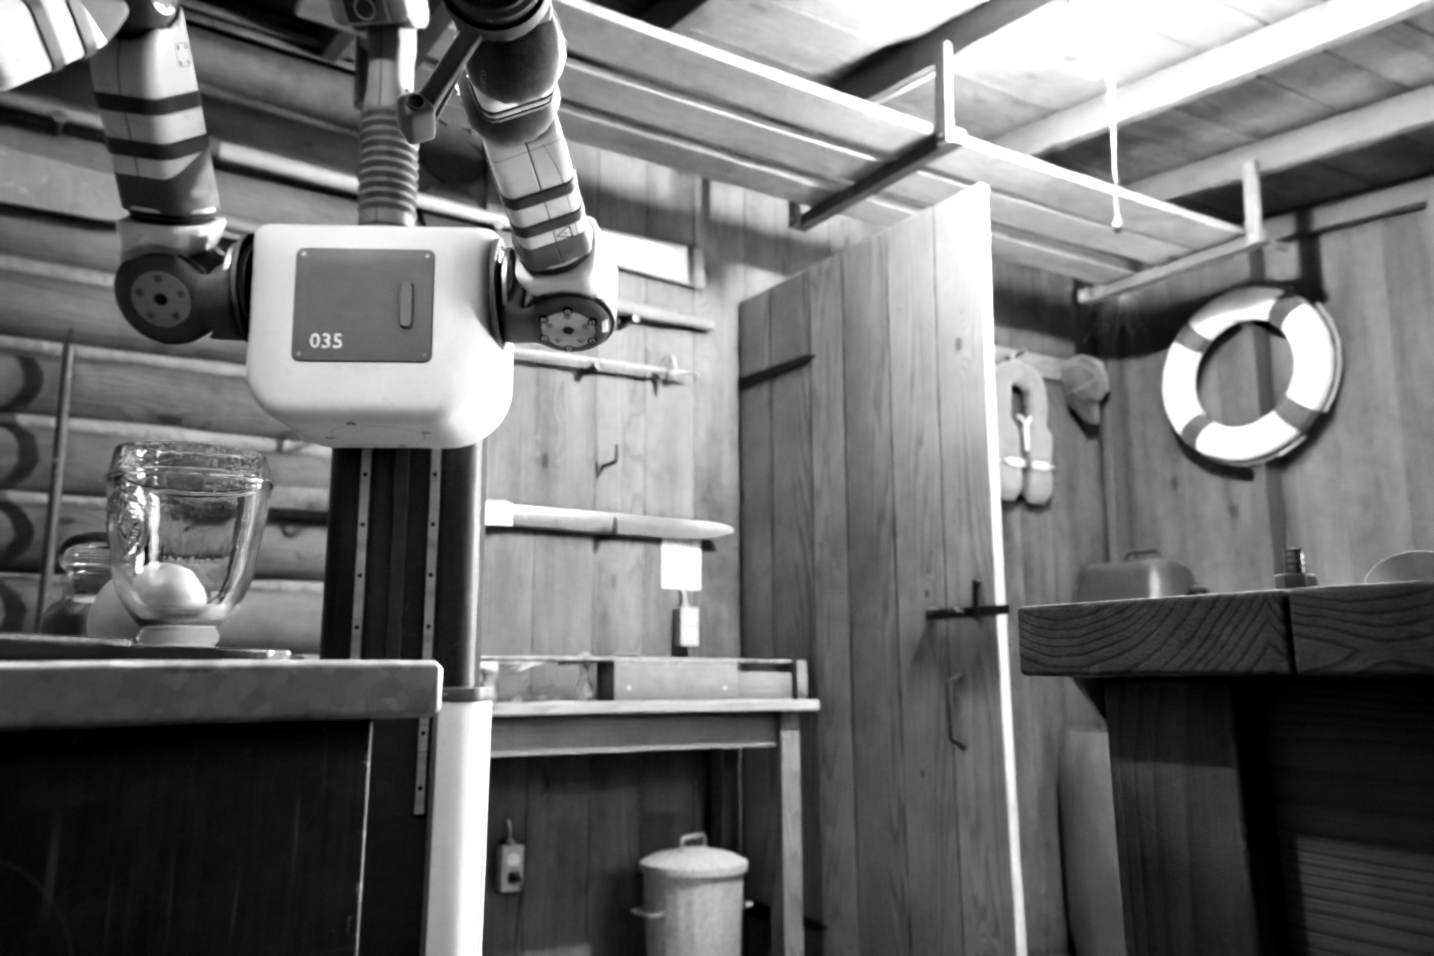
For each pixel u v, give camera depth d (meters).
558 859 3.044
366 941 1.315
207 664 0.490
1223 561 4.119
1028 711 4.065
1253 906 0.669
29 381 2.565
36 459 2.548
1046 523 4.257
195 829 0.494
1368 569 3.721
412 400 1.230
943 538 2.775
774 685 3.068
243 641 2.720
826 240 3.868
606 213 3.408
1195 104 3.199
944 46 2.770
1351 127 3.213
